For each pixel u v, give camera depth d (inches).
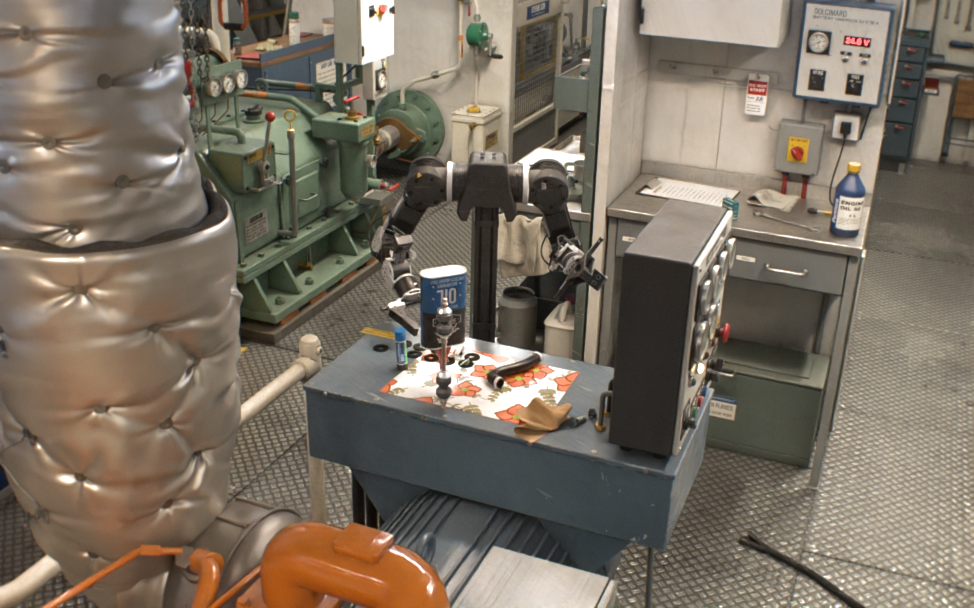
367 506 99.71
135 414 56.32
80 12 49.20
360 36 185.14
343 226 194.83
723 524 127.47
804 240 123.11
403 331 89.78
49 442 55.88
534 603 58.94
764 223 127.84
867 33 123.69
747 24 123.10
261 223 173.23
